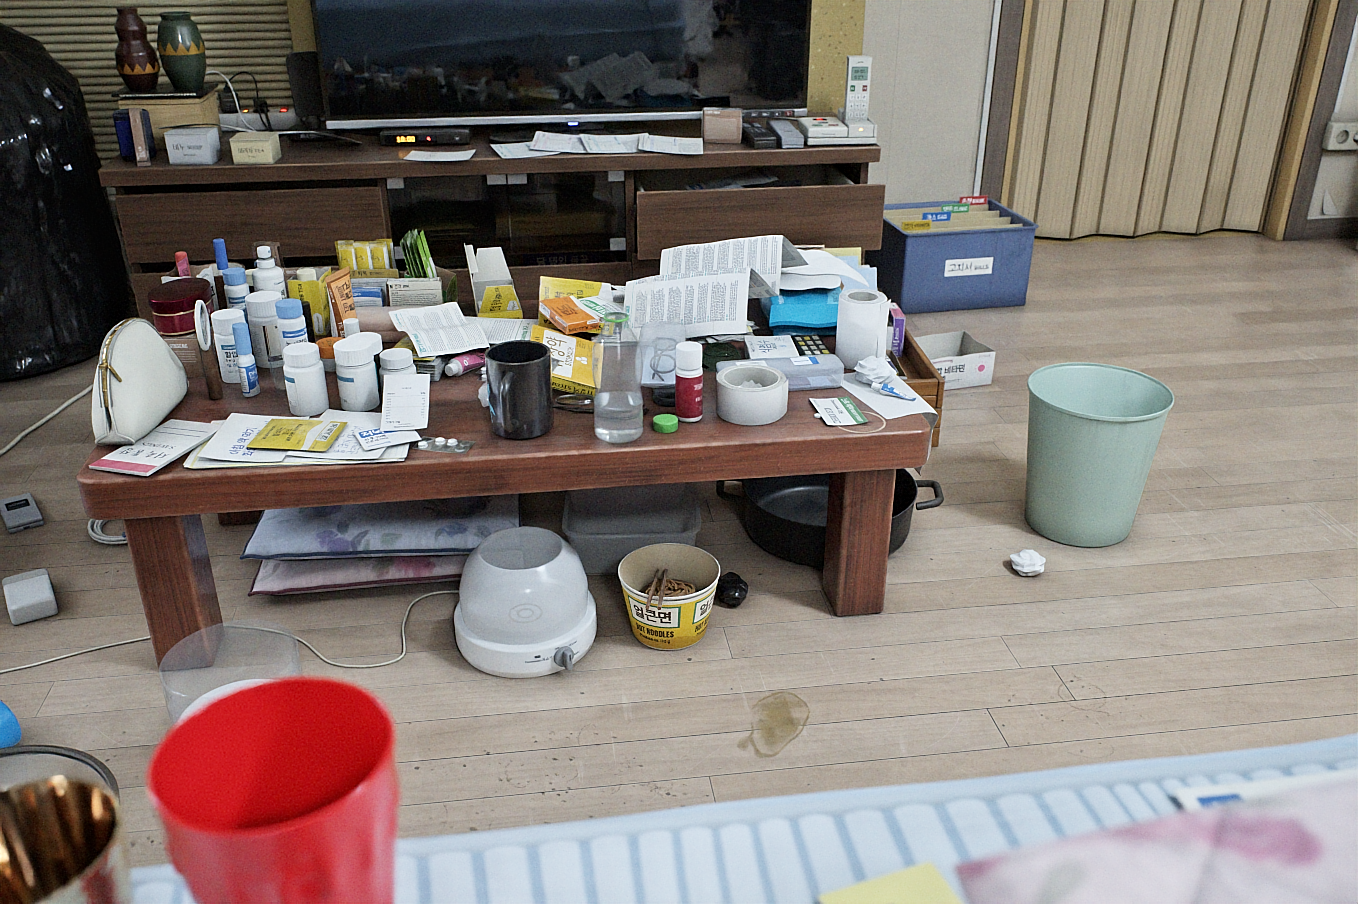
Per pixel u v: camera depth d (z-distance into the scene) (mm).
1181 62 3221
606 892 547
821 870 560
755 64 2580
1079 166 3287
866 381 1622
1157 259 3242
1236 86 3261
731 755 1435
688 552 1683
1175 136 3330
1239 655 1618
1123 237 3434
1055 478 1837
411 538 1724
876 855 568
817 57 2848
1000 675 1577
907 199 3196
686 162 2484
